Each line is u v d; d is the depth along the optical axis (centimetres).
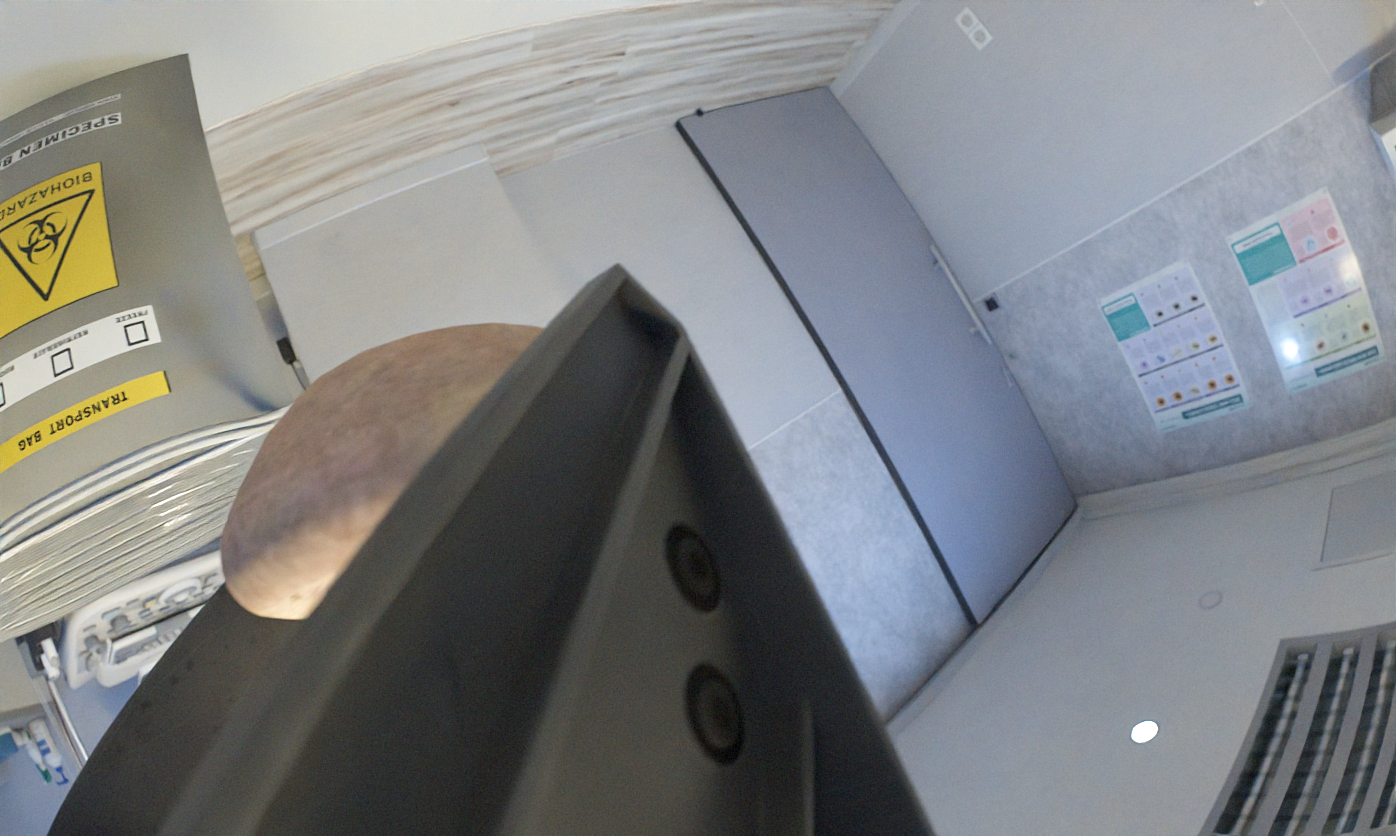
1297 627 101.0
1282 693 92.4
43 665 58.8
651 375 6.0
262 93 24.5
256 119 106.8
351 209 150.8
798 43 209.2
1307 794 59.6
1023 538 230.5
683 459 6.0
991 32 185.8
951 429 229.3
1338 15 70.4
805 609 5.2
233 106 23.8
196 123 18.5
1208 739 98.1
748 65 208.8
